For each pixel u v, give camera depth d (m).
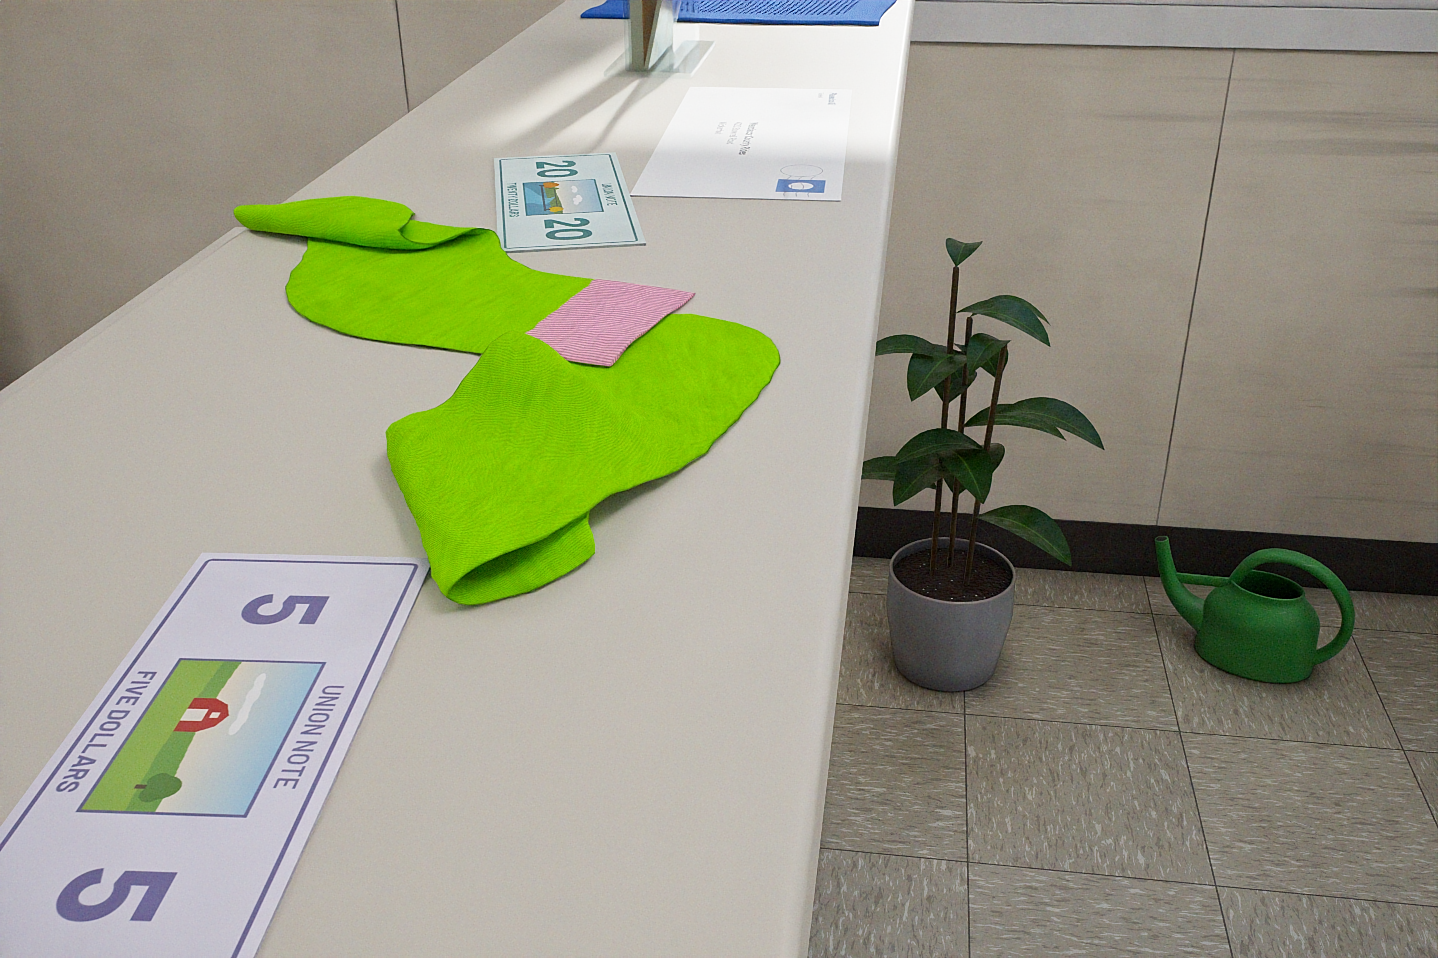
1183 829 1.817
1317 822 1.827
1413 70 1.929
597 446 0.430
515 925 0.270
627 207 0.673
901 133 2.070
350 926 0.270
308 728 0.322
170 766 0.310
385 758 0.314
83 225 2.335
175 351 0.522
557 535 0.385
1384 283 2.072
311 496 0.422
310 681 0.338
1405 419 2.167
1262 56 1.948
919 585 2.051
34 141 2.276
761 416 0.469
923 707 2.048
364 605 0.367
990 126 2.046
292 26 2.125
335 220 0.620
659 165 0.740
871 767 1.930
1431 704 2.046
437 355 0.517
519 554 0.381
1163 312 2.141
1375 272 2.067
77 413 0.475
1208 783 1.896
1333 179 2.013
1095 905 1.701
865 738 1.986
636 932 0.268
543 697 0.333
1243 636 2.076
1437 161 1.981
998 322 2.187
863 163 0.743
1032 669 2.129
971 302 2.177
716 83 0.915
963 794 1.880
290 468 0.438
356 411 0.475
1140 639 2.197
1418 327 2.096
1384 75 1.937
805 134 0.795
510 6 2.064
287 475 0.434
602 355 0.505
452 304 0.557
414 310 0.551
